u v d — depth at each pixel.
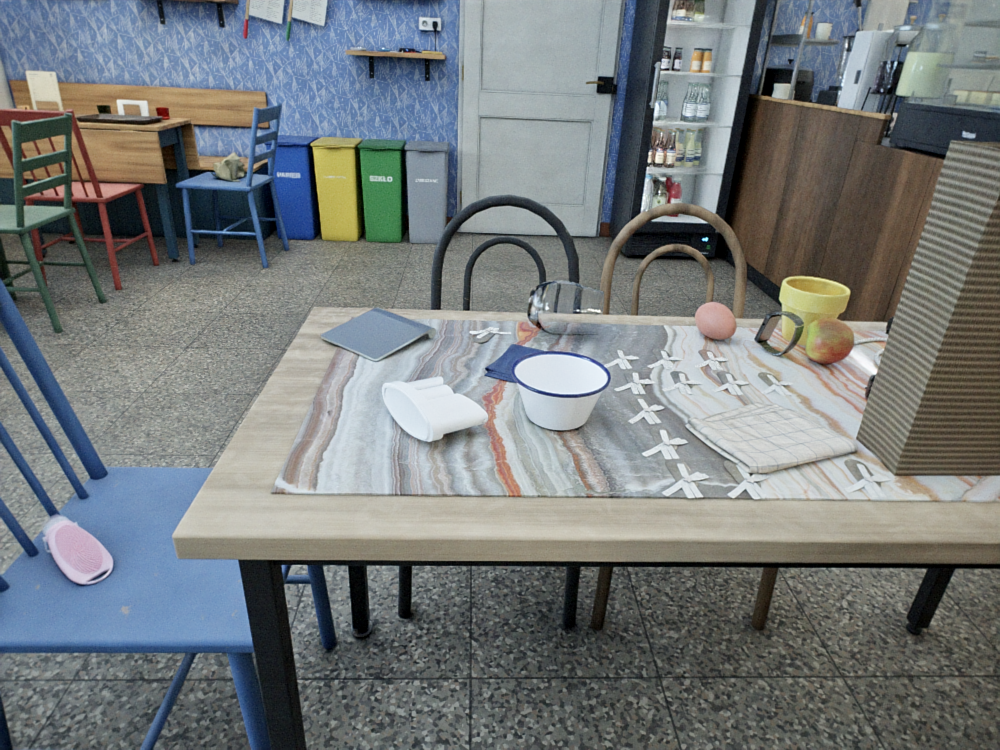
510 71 4.165
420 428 0.753
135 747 1.176
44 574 0.943
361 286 3.491
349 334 1.019
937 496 0.714
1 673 1.299
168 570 0.961
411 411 0.764
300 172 4.067
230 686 1.296
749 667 1.393
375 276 3.654
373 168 4.074
